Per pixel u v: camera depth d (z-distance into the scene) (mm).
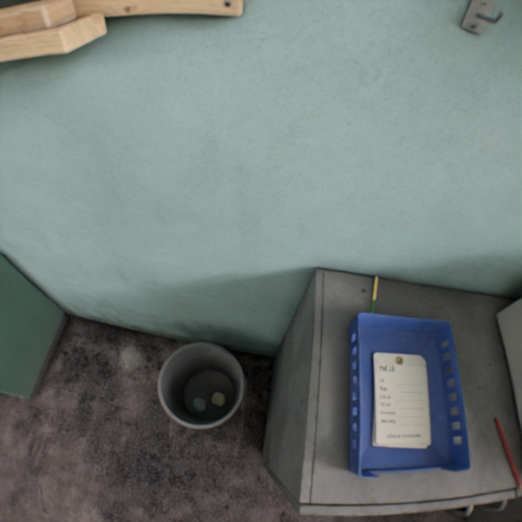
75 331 1078
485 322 504
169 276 666
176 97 296
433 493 323
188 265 610
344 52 234
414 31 203
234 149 352
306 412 396
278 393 762
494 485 323
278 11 211
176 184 415
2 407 840
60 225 546
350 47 229
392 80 248
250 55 250
